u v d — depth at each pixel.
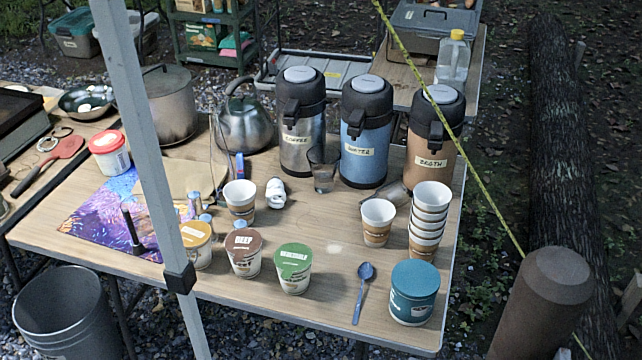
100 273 2.273
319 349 1.967
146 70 1.636
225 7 3.593
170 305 2.136
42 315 1.837
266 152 1.715
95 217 1.466
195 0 3.467
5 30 4.513
